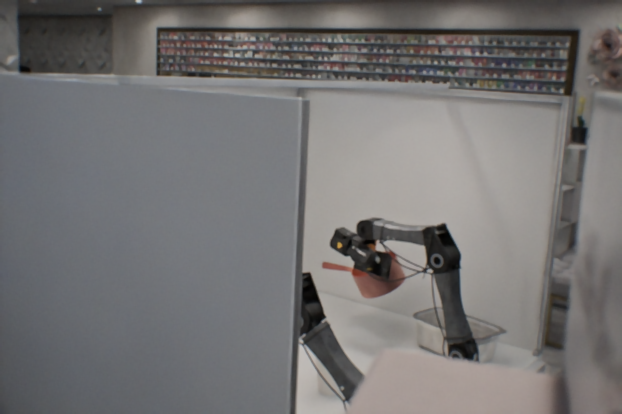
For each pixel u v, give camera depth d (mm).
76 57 11582
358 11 6834
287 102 1054
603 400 175
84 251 1420
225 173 1151
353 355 2125
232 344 1192
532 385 286
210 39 7992
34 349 1585
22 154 1514
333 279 2675
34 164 1491
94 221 1387
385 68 6724
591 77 5596
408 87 2082
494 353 2126
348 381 1523
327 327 1572
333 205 2631
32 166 1497
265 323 1139
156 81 1325
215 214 1178
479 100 2230
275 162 1083
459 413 259
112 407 1429
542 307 2173
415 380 285
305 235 2731
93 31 11230
